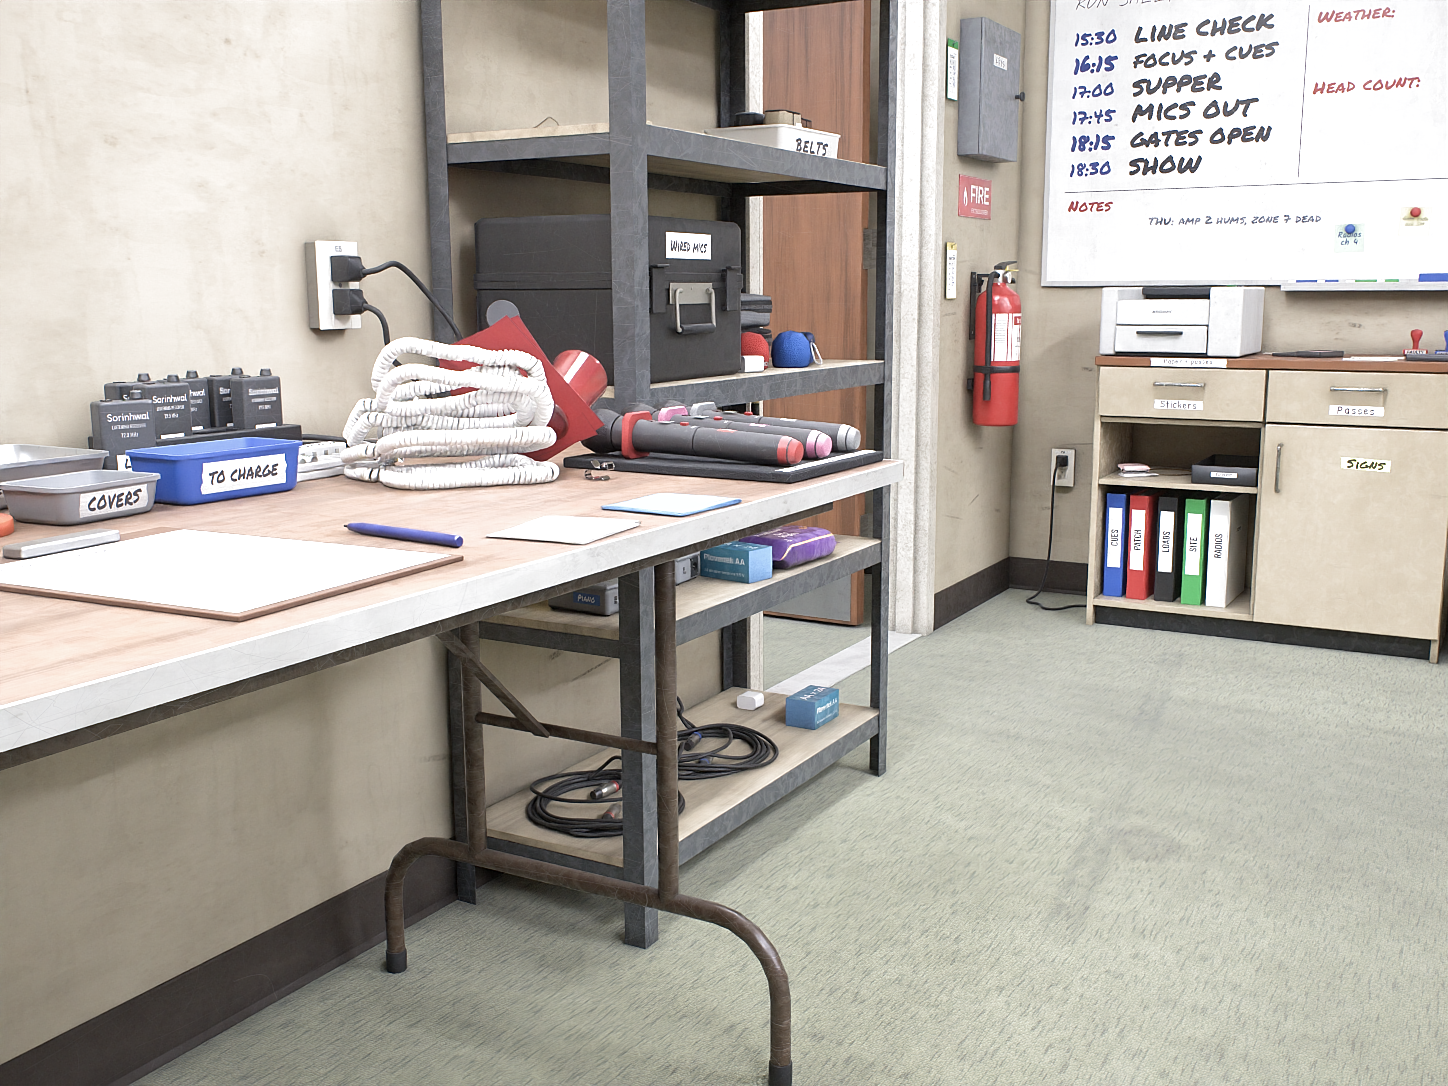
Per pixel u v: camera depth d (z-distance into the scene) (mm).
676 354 2075
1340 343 3953
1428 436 3514
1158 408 3825
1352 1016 1861
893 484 3888
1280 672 3528
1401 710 3207
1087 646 3794
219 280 1738
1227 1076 1720
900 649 3771
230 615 880
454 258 2109
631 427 1608
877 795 2682
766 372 2299
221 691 892
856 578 3966
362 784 2032
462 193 2112
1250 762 2860
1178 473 4061
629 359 1911
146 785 1707
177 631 855
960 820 2554
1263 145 3958
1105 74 4135
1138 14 4064
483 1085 1708
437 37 1982
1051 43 4193
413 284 2037
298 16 1811
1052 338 4348
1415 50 3740
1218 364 3729
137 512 1305
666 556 1344
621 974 1984
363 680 2016
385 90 1956
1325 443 3633
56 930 1616
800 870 2337
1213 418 3759
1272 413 3685
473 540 1163
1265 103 3938
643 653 1986
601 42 2384
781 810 2607
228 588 957
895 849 2423
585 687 2504
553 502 1371
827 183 2668
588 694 2514
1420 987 1937
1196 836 2475
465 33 2088
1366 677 3480
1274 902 2207
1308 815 2571
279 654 851
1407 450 3542
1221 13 3957
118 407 1451
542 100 2259
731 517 1324
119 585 969
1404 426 3537
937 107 3662
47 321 1542
